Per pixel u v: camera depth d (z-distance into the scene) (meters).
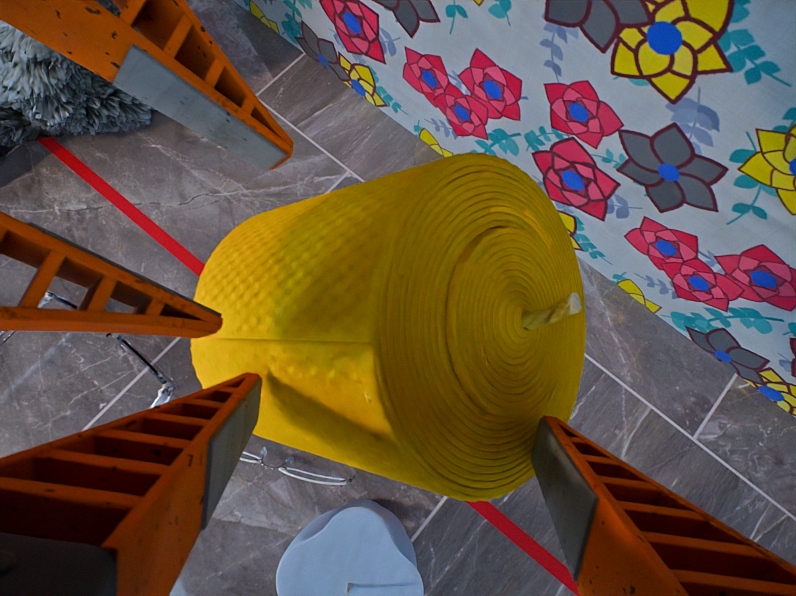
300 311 0.151
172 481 0.098
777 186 0.339
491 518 0.469
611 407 0.502
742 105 0.316
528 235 0.163
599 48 0.352
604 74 0.364
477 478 0.151
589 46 0.356
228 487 0.472
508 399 0.154
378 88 0.567
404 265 0.135
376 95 0.580
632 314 0.530
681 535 0.116
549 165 0.473
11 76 0.504
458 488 0.146
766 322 0.435
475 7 0.397
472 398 0.147
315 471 0.478
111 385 0.497
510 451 0.160
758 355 0.472
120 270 0.126
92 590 0.073
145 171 0.565
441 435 0.142
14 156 0.567
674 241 0.438
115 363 0.503
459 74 0.464
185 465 0.104
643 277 0.500
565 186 0.479
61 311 0.117
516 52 0.402
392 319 0.132
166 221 0.549
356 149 0.580
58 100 0.521
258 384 0.157
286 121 0.588
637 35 0.328
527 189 0.171
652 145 0.381
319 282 0.147
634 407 0.502
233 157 0.573
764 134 0.320
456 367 0.142
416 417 0.136
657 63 0.332
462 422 0.146
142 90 0.149
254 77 0.605
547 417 0.163
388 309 0.131
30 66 0.498
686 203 0.400
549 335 0.168
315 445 0.169
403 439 0.133
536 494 0.477
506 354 0.154
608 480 0.127
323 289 0.144
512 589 0.453
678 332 0.525
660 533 0.116
